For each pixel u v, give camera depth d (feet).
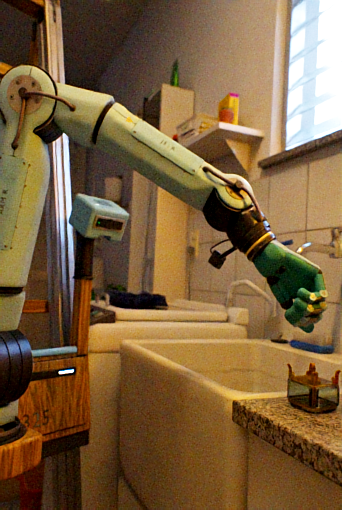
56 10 4.014
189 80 7.542
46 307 3.639
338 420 2.004
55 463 3.399
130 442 3.725
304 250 3.744
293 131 5.322
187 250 6.883
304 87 5.540
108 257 11.495
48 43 3.895
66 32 11.079
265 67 5.522
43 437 3.097
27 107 2.424
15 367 2.485
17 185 2.428
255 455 2.157
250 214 2.423
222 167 6.322
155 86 9.030
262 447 2.111
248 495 2.192
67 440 3.243
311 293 2.306
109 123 2.459
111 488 4.205
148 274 7.791
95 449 4.152
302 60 5.402
